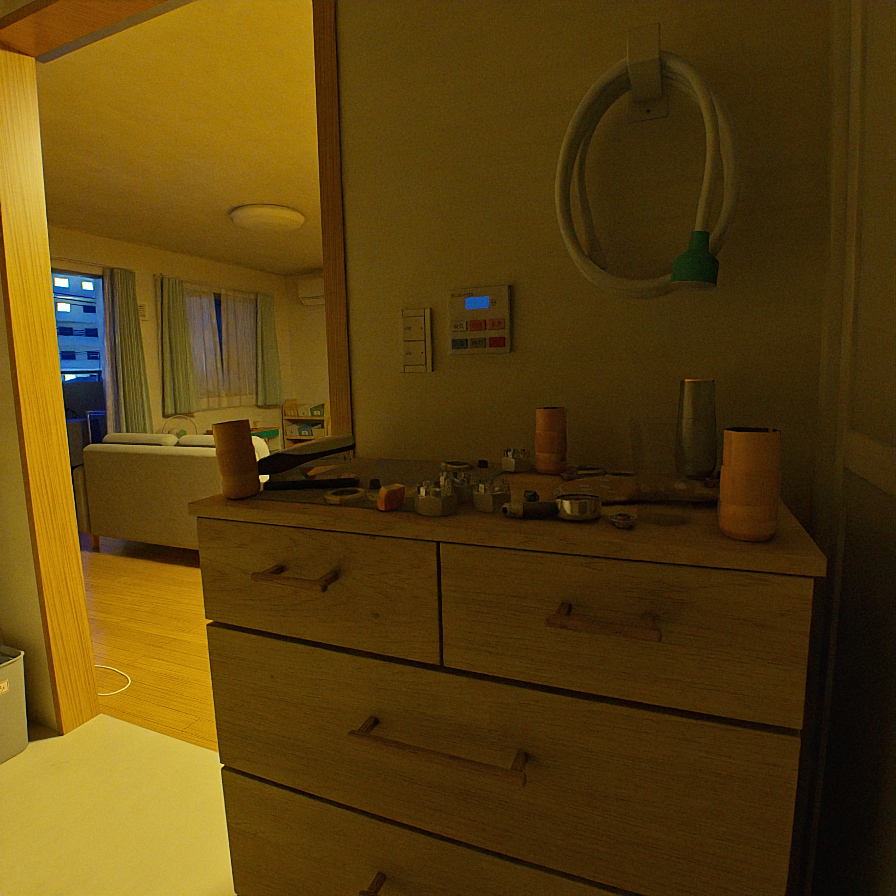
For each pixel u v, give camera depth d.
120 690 1.929
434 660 0.649
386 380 1.104
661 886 0.577
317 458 0.817
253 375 6.576
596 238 0.889
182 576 3.072
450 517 0.652
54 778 1.494
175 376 5.426
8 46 1.483
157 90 2.453
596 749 0.586
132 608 2.647
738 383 0.868
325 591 0.697
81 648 1.737
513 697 0.616
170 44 2.110
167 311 5.386
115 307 4.834
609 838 0.593
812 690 0.821
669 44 0.843
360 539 0.667
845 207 0.733
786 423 0.849
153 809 1.385
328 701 0.718
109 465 3.368
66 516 1.689
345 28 1.045
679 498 0.675
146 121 2.750
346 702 0.707
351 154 1.073
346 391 1.135
